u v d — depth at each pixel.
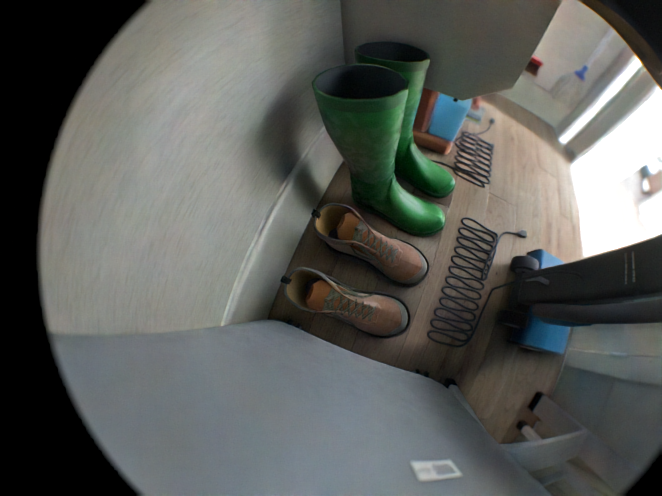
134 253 0.111
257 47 0.143
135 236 0.109
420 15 0.191
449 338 0.505
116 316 0.082
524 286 0.430
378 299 0.463
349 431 0.136
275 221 0.396
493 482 0.076
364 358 0.382
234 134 0.208
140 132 0.073
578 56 0.307
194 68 0.089
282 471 0.063
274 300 0.507
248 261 0.352
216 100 0.147
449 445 0.141
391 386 0.280
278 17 0.126
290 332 0.350
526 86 0.664
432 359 0.490
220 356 0.153
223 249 0.280
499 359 0.492
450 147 0.593
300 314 0.503
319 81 0.225
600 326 0.377
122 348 0.052
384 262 0.466
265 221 0.372
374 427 0.154
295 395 0.162
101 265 0.063
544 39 0.353
